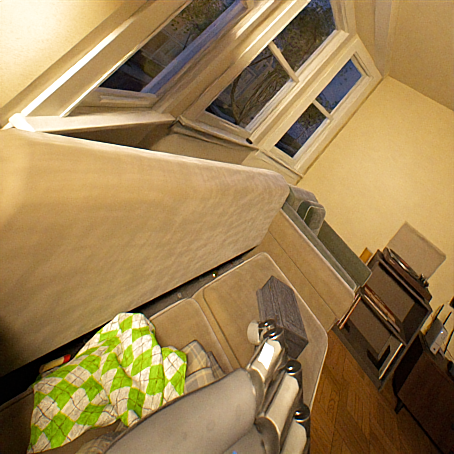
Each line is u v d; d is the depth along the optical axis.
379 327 2.312
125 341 0.633
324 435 1.302
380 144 3.120
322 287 1.456
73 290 0.568
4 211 0.411
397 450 1.553
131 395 0.524
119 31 0.662
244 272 1.257
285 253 1.604
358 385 1.792
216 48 1.342
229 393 0.110
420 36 2.308
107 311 0.684
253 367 0.127
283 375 0.146
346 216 2.860
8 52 0.520
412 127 3.106
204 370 0.602
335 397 1.558
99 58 0.668
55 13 0.541
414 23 2.217
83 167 0.550
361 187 2.955
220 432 0.101
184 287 1.151
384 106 3.329
